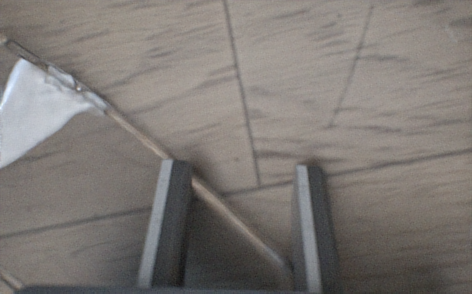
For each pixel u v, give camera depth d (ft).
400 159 0.703
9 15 0.772
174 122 0.742
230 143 0.732
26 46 0.770
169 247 0.550
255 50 0.727
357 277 0.711
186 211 0.609
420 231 0.700
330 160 0.714
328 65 0.714
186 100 0.740
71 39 0.761
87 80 0.759
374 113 0.706
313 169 0.651
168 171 0.639
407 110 0.701
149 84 0.747
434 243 0.698
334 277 0.529
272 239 0.726
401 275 0.704
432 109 0.697
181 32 0.740
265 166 0.726
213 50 0.734
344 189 0.712
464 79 0.692
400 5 0.701
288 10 0.720
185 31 0.739
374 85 0.706
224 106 0.733
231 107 0.732
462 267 0.694
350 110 0.710
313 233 0.572
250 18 0.727
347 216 0.712
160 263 0.534
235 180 0.732
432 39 0.696
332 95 0.713
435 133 0.697
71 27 0.761
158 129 0.746
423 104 0.698
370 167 0.708
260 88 0.726
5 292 0.777
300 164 0.720
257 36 0.726
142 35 0.747
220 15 0.733
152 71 0.746
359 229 0.710
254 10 0.726
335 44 0.712
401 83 0.702
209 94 0.736
